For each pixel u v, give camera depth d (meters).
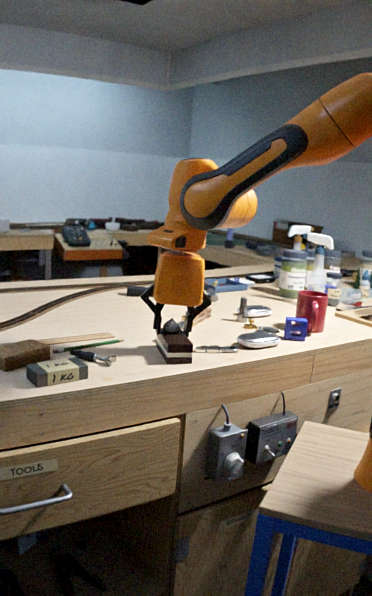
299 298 1.324
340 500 0.838
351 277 2.289
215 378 1.026
